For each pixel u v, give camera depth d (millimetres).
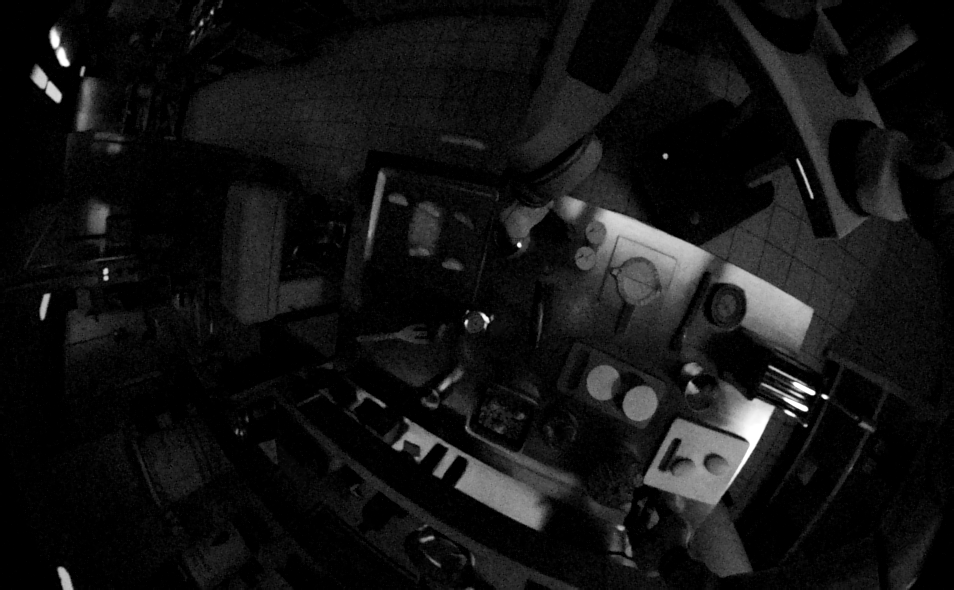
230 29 1230
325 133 1963
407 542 858
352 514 1087
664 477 616
